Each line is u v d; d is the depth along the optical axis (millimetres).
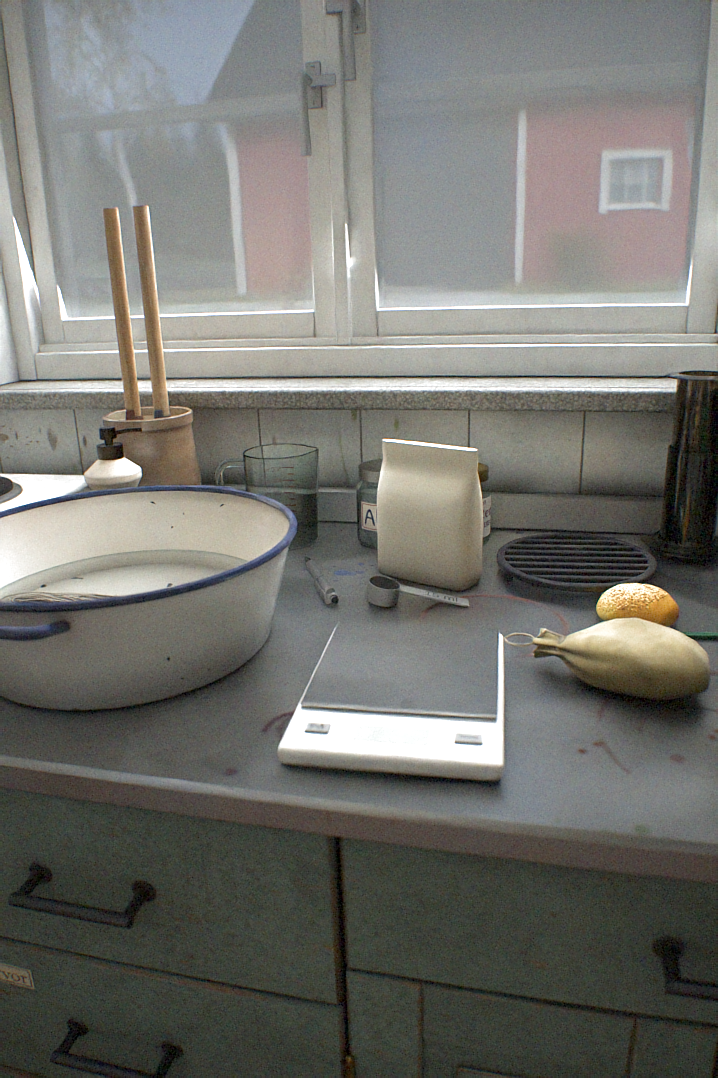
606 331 1081
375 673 631
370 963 577
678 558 909
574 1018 550
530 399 979
